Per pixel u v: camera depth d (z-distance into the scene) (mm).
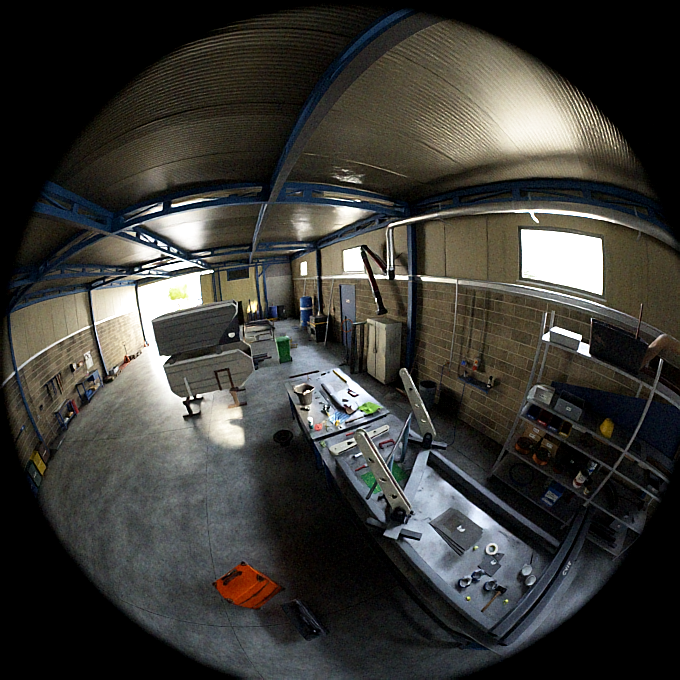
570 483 1310
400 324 5461
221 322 4240
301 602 978
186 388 4150
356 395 3777
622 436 769
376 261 5268
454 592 678
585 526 500
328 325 9687
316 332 9522
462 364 3886
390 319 5822
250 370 4815
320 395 3848
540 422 1910
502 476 2420
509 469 2500
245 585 874
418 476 1864
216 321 4177
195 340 4035
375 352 5856
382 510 1700
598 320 1327
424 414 2128
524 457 2074
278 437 3756
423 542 1293
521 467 2446
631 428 702
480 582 722
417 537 1237
